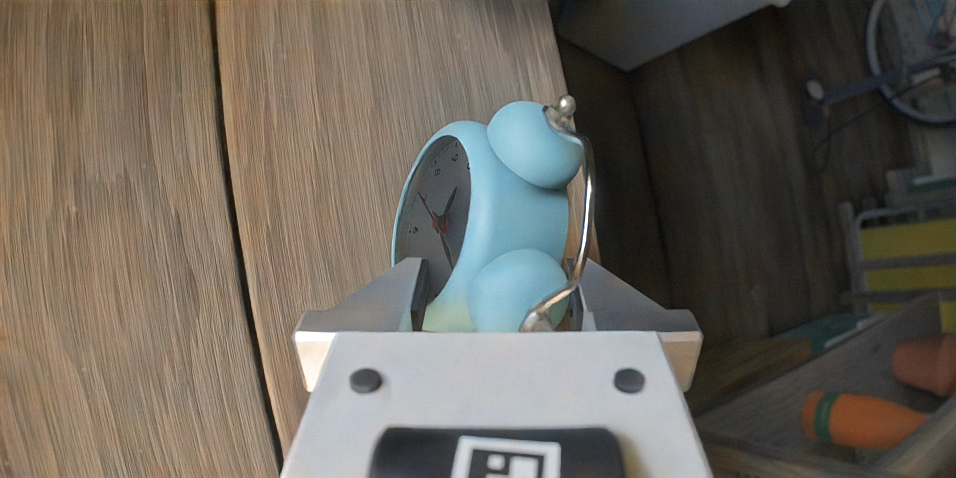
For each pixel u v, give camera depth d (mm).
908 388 1215
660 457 84
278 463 195
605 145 1341
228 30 200
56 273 170
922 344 1130
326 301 206
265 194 201
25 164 168
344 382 102
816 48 1762
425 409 96
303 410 199
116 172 181
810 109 1676
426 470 71
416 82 228
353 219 213
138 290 181
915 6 1578
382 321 131
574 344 111
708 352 1386
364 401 98
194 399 185
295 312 202
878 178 1842
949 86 1794
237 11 202
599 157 1330
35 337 164
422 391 100
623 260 1328
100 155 179
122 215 181
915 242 1482
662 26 1151
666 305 1366
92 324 173
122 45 185
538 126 150
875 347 1168
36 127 170
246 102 201
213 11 332
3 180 164
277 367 197
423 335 115
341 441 89
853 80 1844
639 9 1120
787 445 1014
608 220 1322
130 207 182
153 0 190
